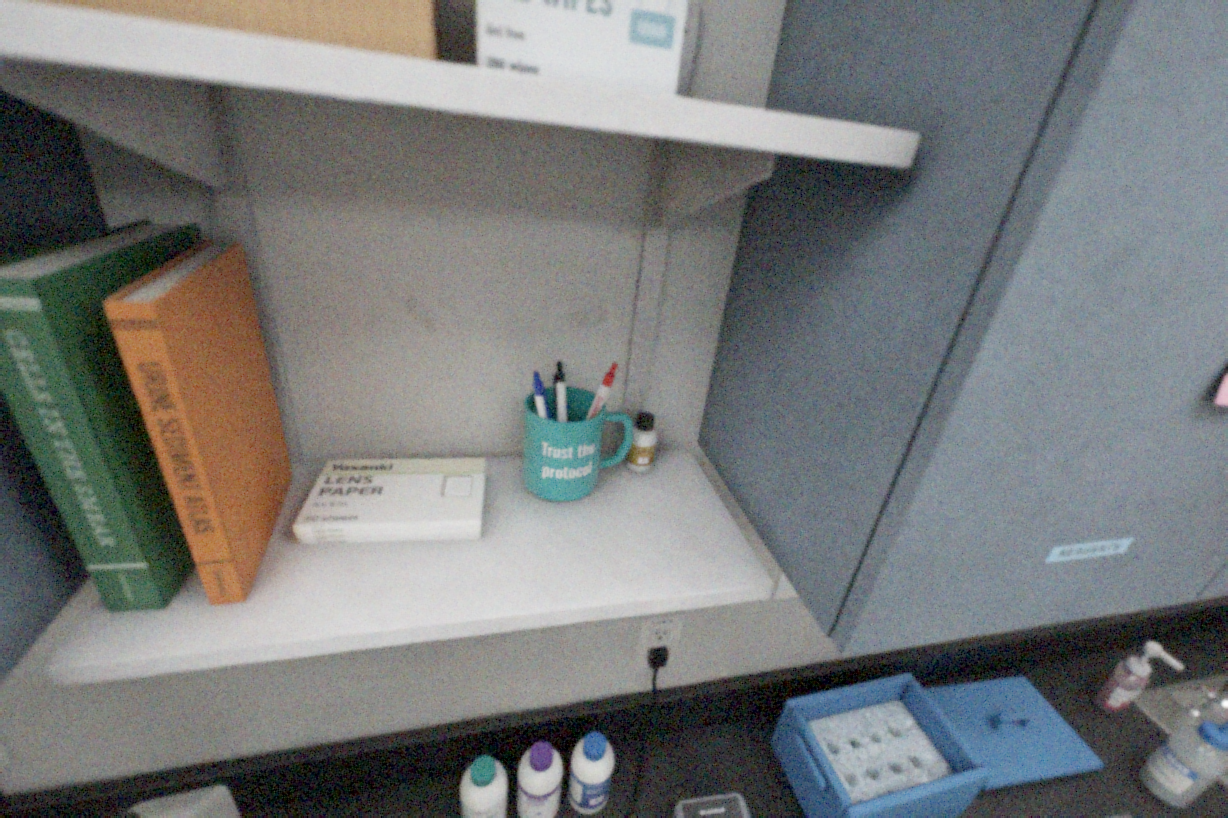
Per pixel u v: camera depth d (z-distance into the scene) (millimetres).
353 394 549
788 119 290
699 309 597
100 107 285
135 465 356
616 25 315
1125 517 418
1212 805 949
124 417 345
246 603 401
